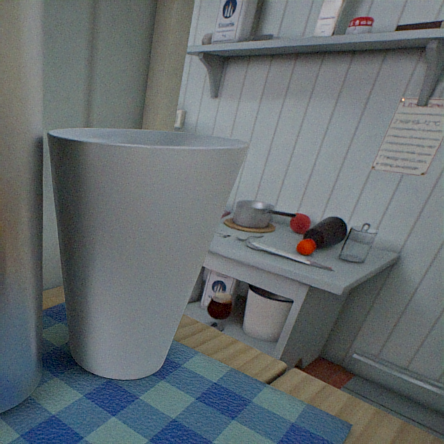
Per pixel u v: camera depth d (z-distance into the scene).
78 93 0.249
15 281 0.141
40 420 0.177
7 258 0.134
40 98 0.124
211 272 1.632
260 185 1.660
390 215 1.349
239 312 1.707
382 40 1.092
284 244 1.400
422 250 1.311
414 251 1.328
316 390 0.207
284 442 0.170
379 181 1.345
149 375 0.208
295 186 1.555
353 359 1.565
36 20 0.111
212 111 1.725
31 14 0.108
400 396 1.468
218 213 0.158
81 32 0.232
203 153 0.133
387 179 1.326
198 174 0.137
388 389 1.500
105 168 0.139
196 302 1.775
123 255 0.157
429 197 1.258
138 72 0.270
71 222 0.163
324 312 1.415
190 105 1.796
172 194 0.140
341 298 1.476
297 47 1.286
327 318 1.480
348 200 1.431
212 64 1.583
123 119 0.280
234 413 0.184
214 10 1.592
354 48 1.253
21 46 0.108
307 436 0.173
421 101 1.189
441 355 1.356
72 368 0.212
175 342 0.237
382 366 1.496
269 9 1.443
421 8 1.147
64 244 0.176
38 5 0.110
